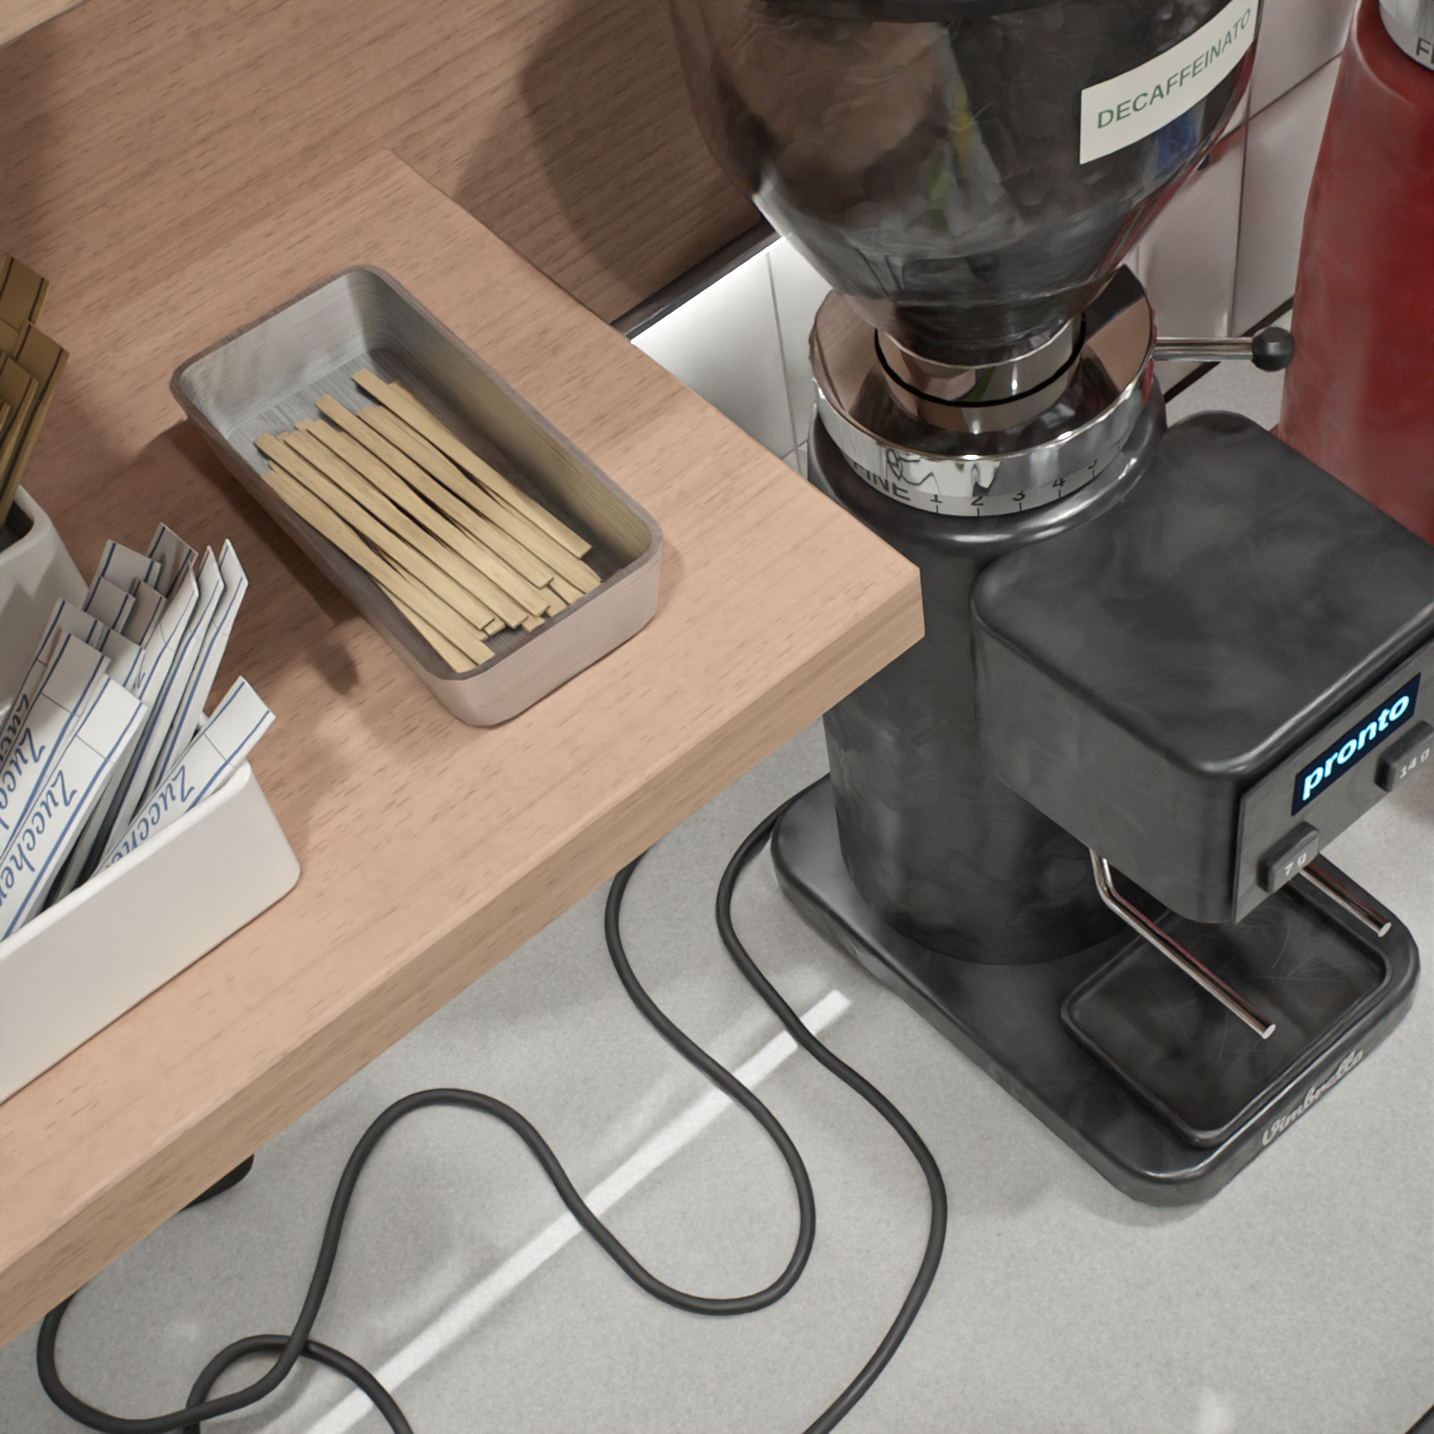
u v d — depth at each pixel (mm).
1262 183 1165
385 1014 567
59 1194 533
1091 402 764
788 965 1043
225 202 734
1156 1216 945
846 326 804
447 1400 939
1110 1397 903
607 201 845
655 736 592
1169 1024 950
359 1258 983
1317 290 1001
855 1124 989
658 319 889
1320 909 965
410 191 744
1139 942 970
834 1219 963
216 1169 558
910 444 764
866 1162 977
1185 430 808
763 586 619
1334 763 751
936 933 977
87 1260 545
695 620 615
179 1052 552
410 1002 572
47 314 714
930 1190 960
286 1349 947
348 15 725
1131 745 739
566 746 594
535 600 618
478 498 645
